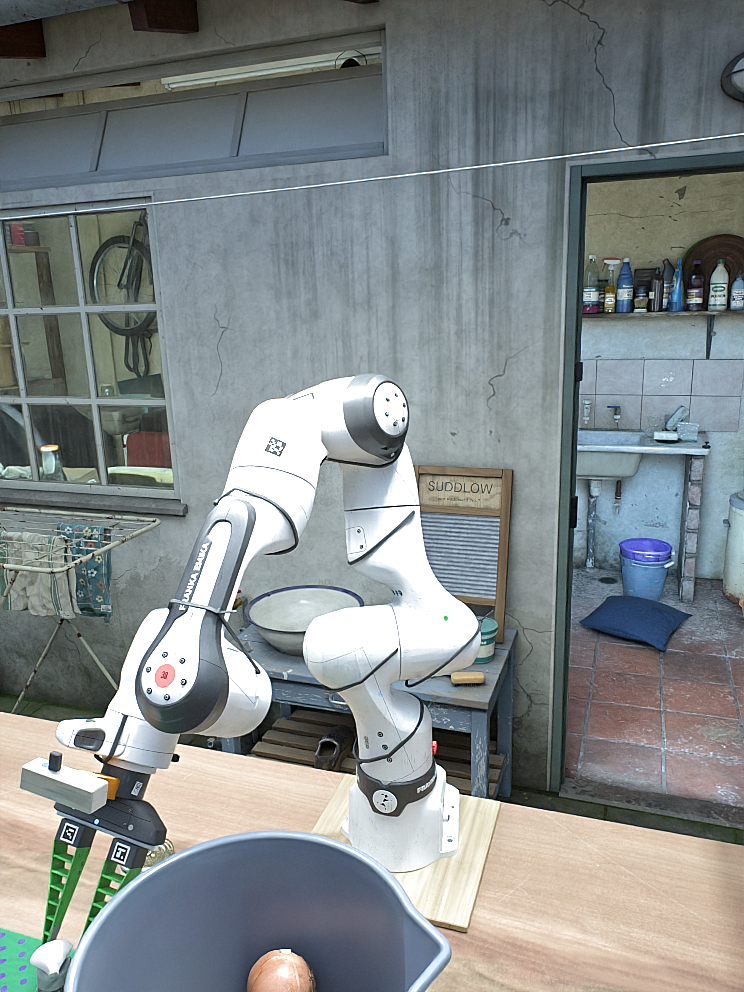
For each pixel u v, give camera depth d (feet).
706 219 13.680
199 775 4.556
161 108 9.295
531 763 8.939
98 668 10.873
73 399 9.958
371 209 7.955
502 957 3.244
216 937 2.692
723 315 13.971
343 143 8.349
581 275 7.574
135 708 2.823
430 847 3.735
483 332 7.885
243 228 8.481
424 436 8.379
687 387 14.442
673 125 6.863
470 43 7.250
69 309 9.630
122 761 2.802
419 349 8.155
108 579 9.246
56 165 9.667
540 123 7.220
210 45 8.092
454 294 7.887
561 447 7.927
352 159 7.895
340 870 2.622
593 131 7.088
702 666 11.733
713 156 6.820
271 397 8.886
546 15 6.981
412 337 8.148
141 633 2.947
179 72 8.519
